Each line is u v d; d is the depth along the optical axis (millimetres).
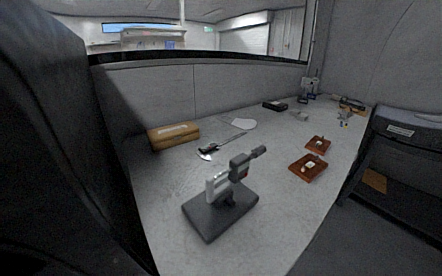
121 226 240
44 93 108
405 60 846
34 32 114
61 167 114
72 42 220
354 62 1120
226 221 235
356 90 1180
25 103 85
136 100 501
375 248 748
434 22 759
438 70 776
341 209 1043
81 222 141
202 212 250
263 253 204
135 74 465
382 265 679
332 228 909
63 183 117
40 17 131
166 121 607
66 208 125
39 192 105
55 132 115
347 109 929
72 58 210
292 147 482
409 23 805
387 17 858
